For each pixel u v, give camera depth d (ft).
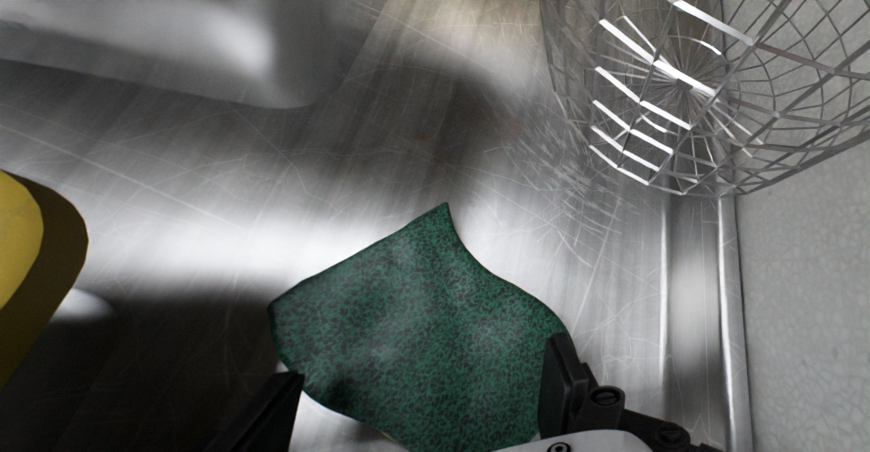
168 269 0.546
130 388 0.499
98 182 0.552
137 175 0.569
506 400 0.571
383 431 0.510
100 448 0.476
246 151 0.625
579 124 0.899
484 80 0.840
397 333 0.548
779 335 0.610
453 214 0.711
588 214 0.822
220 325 0.544
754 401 0.626
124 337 0.511
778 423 0.578
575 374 0.435
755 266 0.691
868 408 0.472
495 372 0.579
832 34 0.657
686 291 0.768
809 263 0.590
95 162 0.559
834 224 0.567
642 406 0.725
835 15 0.661
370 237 0.647
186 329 0.532
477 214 0.729
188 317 0.536
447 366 0.558
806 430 0.537
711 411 0.629
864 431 0.471
